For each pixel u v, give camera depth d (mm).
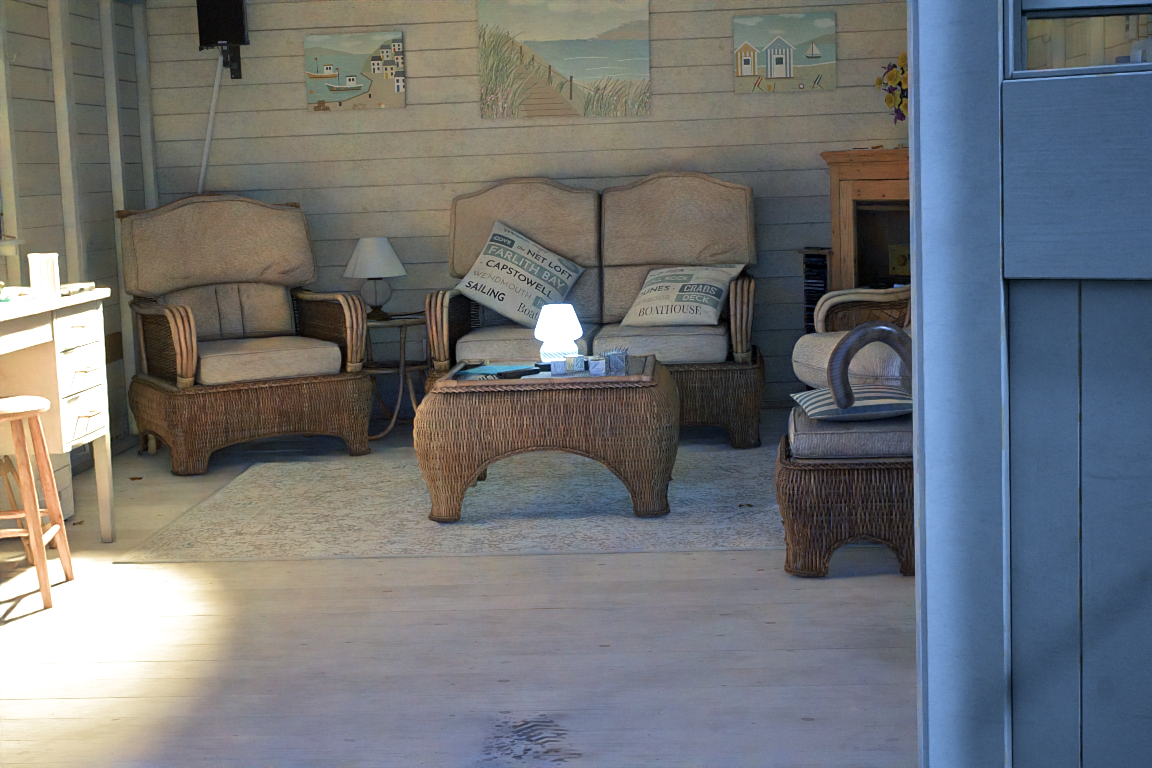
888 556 4549
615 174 7226
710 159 7193
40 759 3196
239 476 6109
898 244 6637
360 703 3461
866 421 4395
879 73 7106
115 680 3685
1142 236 1604
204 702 3507
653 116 7186
